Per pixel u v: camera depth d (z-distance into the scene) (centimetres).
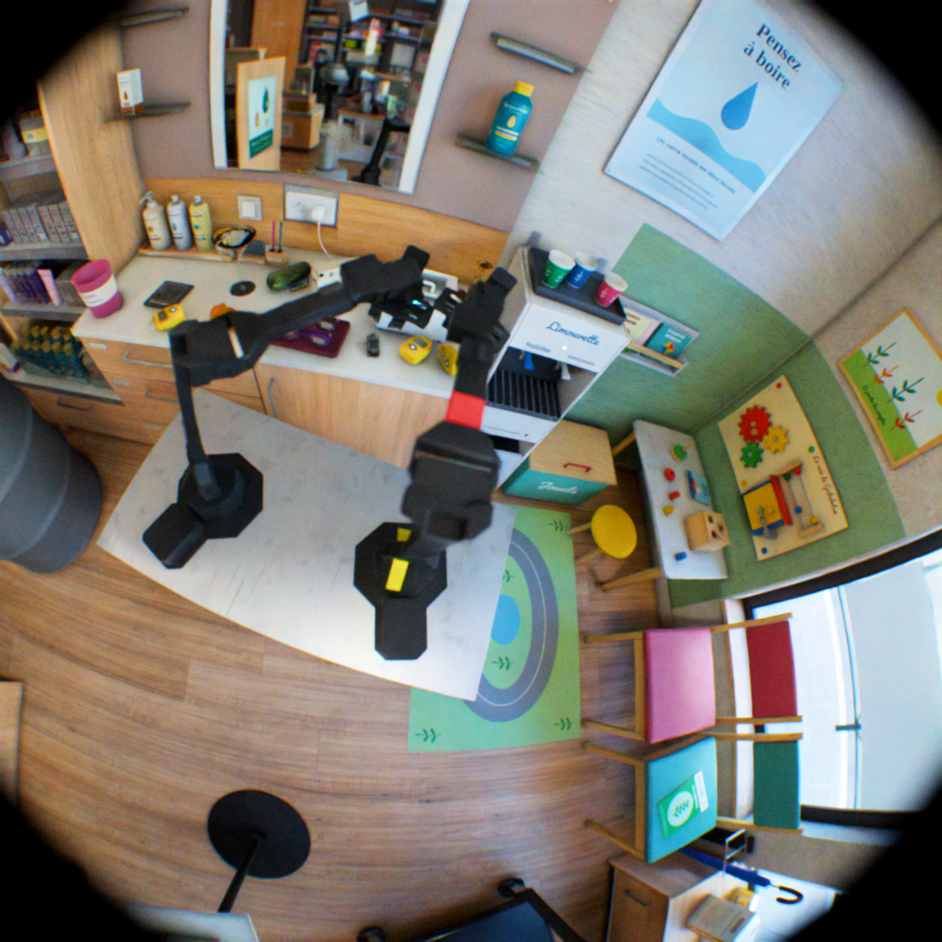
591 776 125.0
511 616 153.7
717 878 69.1
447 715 125.4
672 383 148.1
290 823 85.3
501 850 99.8
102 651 90.1
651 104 56.4
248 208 81.7
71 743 65.5
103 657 89.2
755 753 87.0
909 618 64.4
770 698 92.5
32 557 79.0
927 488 61.7
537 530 178.9
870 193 54.3
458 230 93.9
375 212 88.4
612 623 166.1
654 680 110.0
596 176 77.1
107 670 87.7
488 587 78.7
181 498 64.8
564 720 136.1
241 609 60.4
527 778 119.3
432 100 59.9
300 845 81.5
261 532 68.8
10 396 62.4
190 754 86.5
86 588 97.7
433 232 94.6
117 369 77.0
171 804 72.6
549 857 101.0
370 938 61.4
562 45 47.2
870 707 66.3
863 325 87.1
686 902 62.8
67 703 72.8
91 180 47.0
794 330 110.4
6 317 67.1
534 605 159.3
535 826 108.3
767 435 130.4
